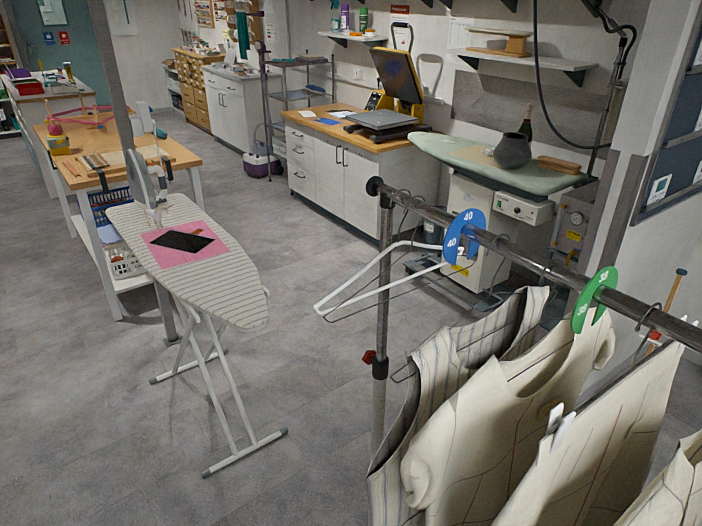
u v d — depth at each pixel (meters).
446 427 0.662
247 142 5.337
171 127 6.770
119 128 2.136
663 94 1.568
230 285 1.639
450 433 0.672
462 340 0.840
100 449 2.118
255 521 1.839
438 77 3.473
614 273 0.639
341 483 1.979
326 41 4.413
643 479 0.876
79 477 1.998
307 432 2.202
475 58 3.126
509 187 2.554
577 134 2.765
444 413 0.659
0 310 3.006
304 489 1.955
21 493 1.935
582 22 2.566
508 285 3.277
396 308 3.041
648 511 0.522
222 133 5.846
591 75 2.609
